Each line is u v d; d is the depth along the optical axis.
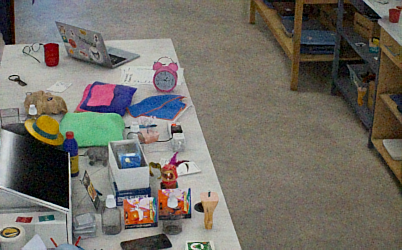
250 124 5.540
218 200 2.662
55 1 7.963
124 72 3.941
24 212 2.602
